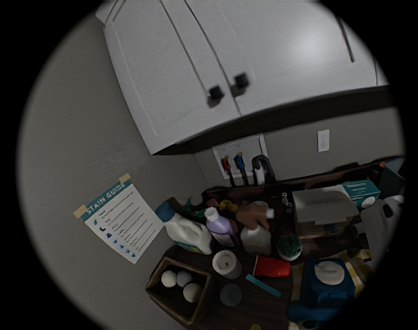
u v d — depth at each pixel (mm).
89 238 184
